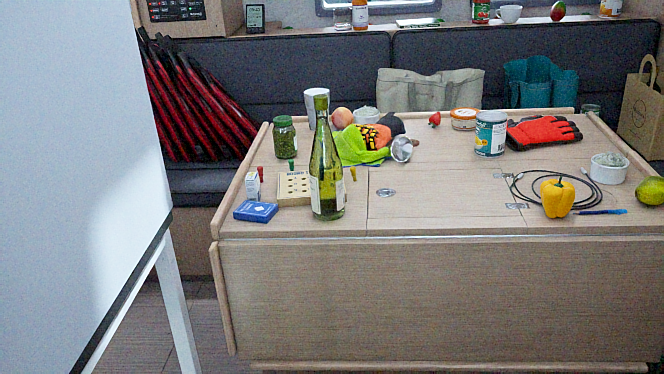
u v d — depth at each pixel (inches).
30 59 27.85
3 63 25.79
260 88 99.06
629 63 92.88
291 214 53.95
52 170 29.47
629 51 92.09
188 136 88.79
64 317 30.17
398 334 54.94
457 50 94.05
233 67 97.90
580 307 51.92
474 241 49.61
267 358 57.63
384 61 95.81
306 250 51.11
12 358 25.79
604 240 48.54
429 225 50.65
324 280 52.54
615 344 53.63
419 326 54.29
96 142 34.26
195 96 83.45
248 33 102.89
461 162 62.06
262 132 72.24
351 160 63.51
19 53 26.99
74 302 31.22
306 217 53.26
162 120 88.58
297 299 53.80
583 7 106.86
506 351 54.98
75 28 32.22
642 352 53.85
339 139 65.88
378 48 94.92
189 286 92.04
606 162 54.78
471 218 51.30
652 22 90.55
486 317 53.22
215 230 51.89
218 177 86.38
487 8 96.83
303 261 51.70
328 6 113.26
